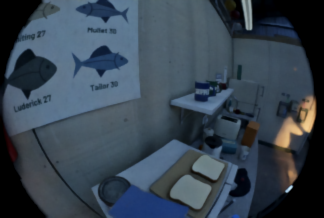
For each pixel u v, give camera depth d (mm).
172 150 479
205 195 226
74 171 264
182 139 766
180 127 700
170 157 436
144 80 416
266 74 1484
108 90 319
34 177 147
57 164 218
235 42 1776
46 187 174
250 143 716
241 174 487
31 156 151
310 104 742
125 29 300
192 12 552
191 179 291
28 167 137
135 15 305
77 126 266
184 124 732
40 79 162
